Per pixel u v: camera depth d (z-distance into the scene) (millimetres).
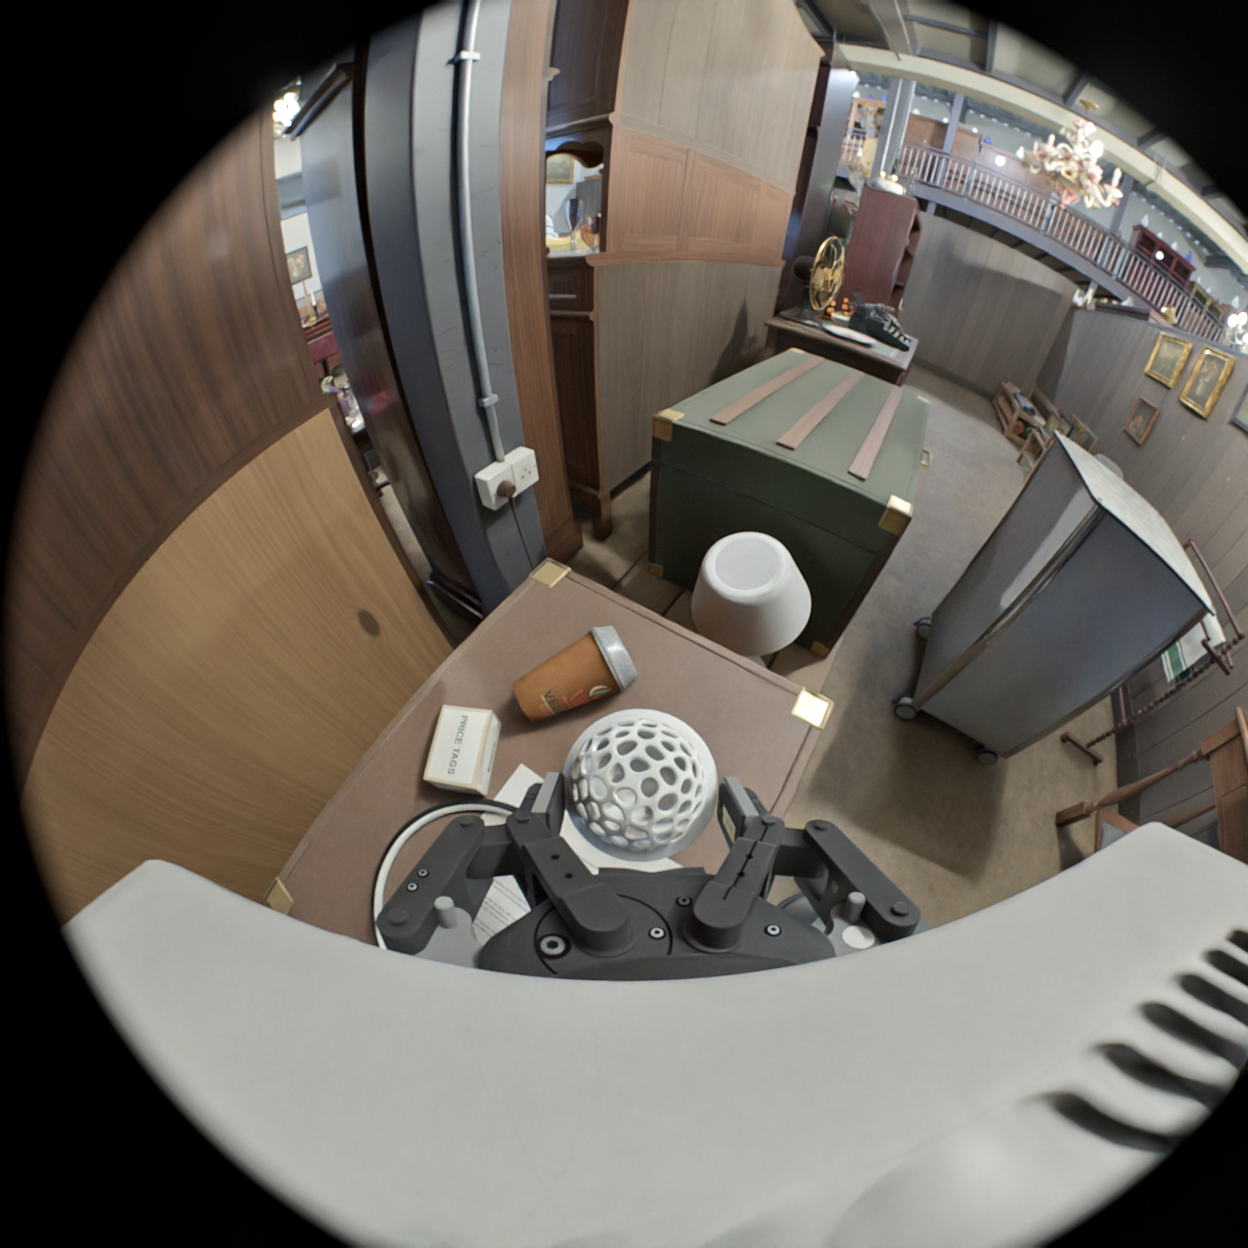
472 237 331
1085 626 634
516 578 892
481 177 259
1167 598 460
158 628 248
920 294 3501
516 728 419
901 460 705
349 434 468
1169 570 431
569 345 912
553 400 915
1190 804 649
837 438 714
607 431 1151
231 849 424
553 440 1004
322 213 224
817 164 1004
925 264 3144
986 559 996
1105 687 676
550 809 132
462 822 109
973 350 3684
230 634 389
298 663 550
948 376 4147
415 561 1355
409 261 300
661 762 148
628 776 143
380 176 181
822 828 129
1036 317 2837
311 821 660
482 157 231
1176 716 869
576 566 1404
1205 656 685
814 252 1597
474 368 499
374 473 1392
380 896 283
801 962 72
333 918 258
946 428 2816
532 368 789
